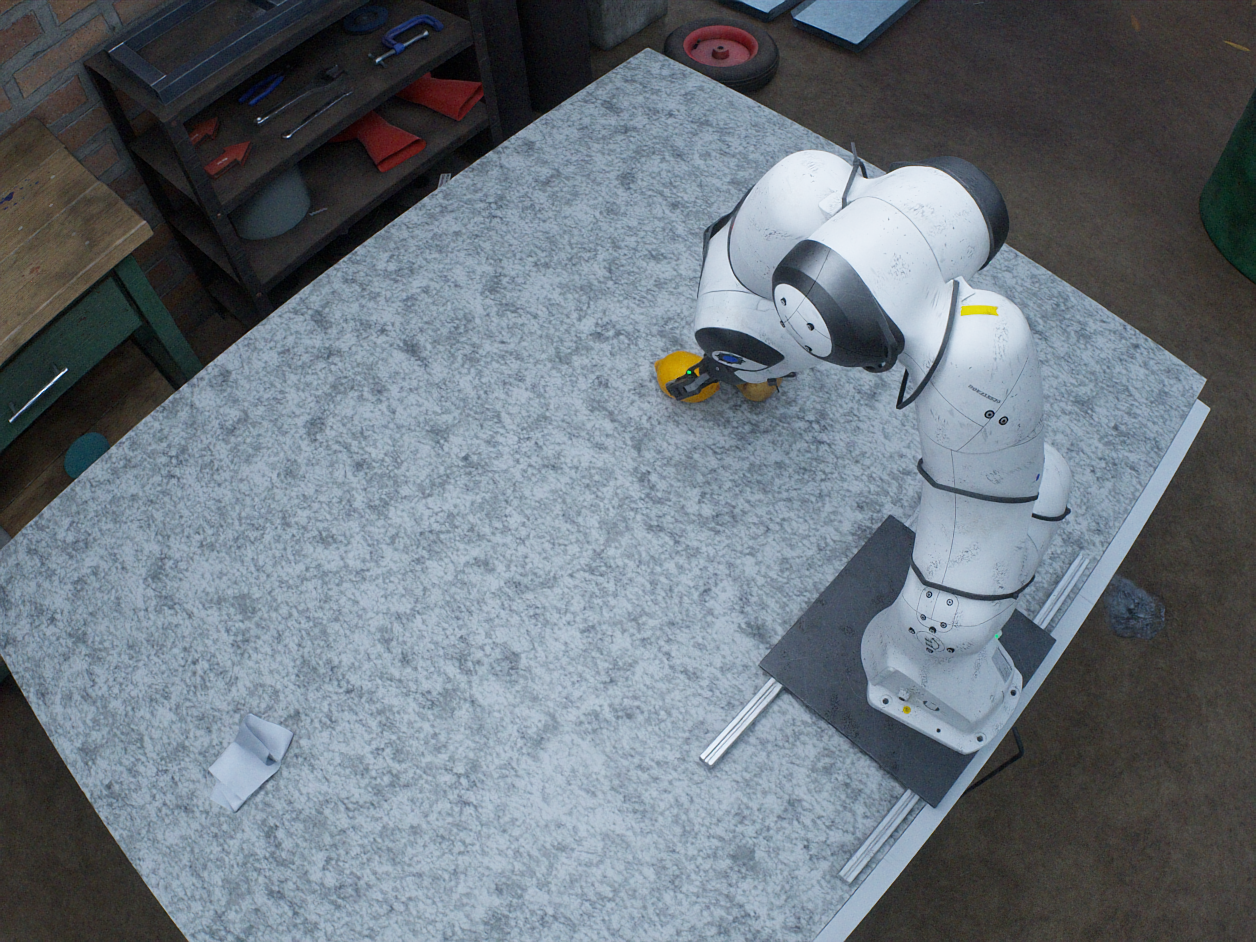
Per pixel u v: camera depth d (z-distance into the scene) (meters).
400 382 1.476
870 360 0.714
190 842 1.126
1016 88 2.895
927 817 1.110
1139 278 2.459
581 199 1.658
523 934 1.064
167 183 2.153
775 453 1.378
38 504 2.028
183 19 1.772
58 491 2.043
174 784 1.167
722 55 2.902
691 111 1.770
